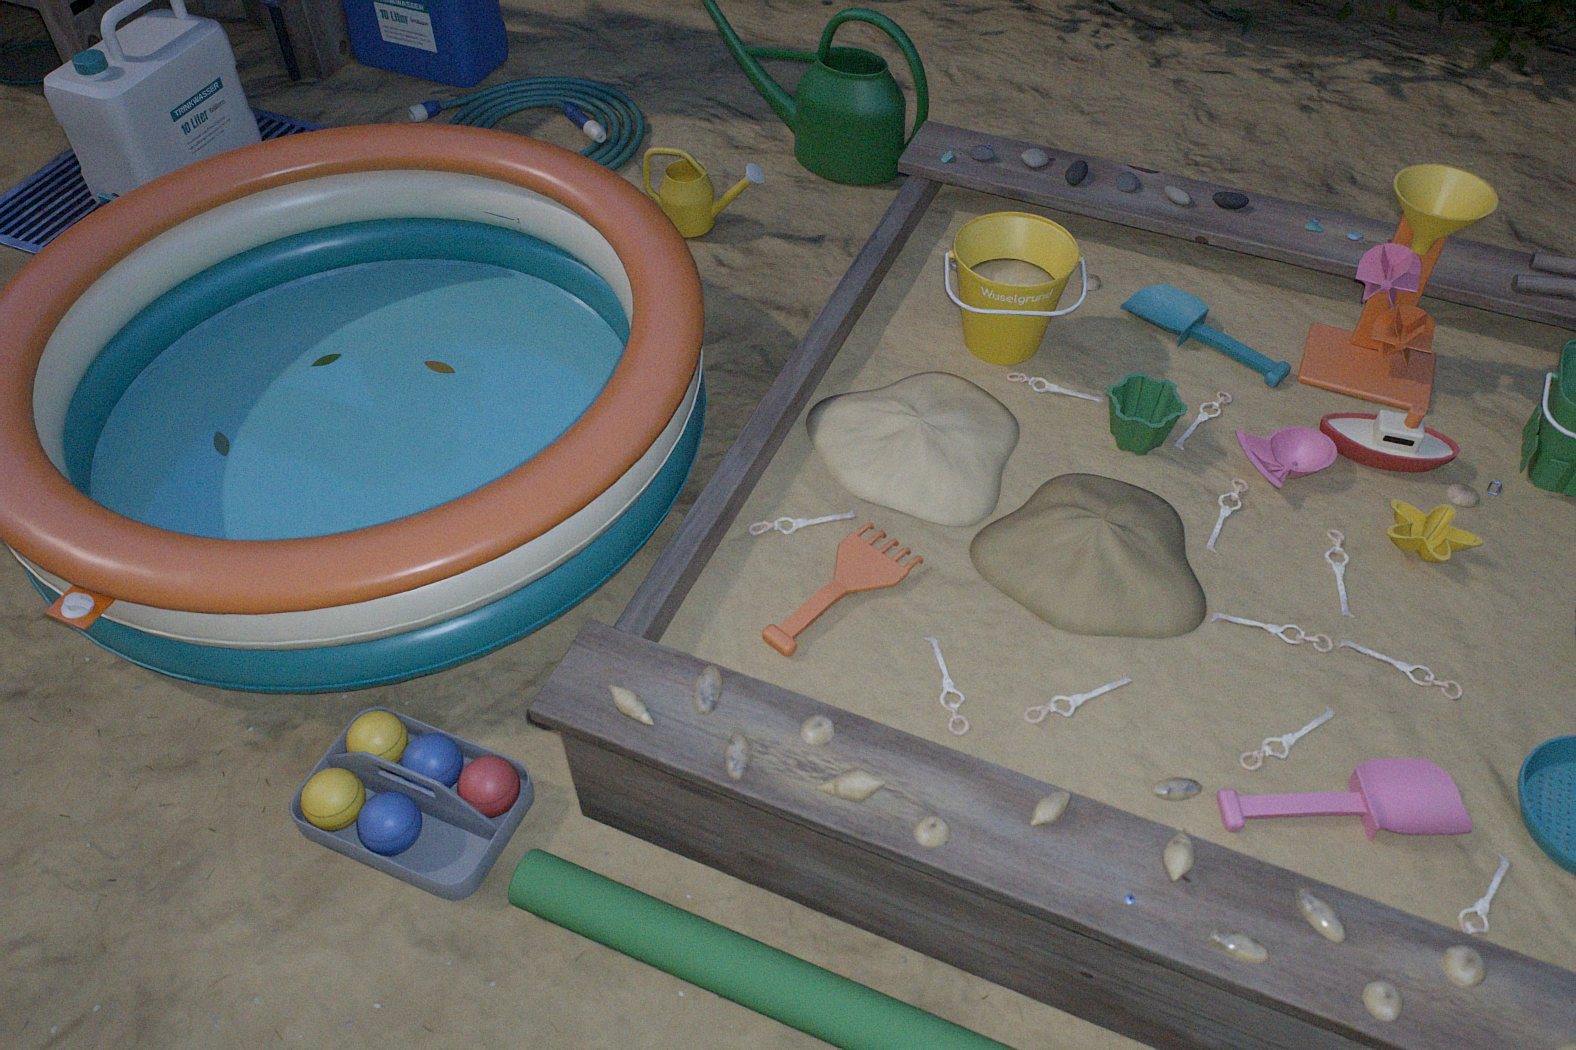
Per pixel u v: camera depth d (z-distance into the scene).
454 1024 1.365
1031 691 1.433
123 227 1.918
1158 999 1.259
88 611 1.495
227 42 2.307
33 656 1.689
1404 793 1.335
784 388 1.695
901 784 1.273
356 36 2.634
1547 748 1.347
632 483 1.662
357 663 1.578
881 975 1.392
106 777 1.568
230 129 2.372
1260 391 1.758
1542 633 1.481
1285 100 2.585
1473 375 1.778
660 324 1.746
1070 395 1.754
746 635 1.488
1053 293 1.691
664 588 1.470
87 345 1.871
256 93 2.631
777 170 2.429
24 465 1.578
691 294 1.801
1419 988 1.134
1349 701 1.422
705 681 1.343
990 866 1.214
